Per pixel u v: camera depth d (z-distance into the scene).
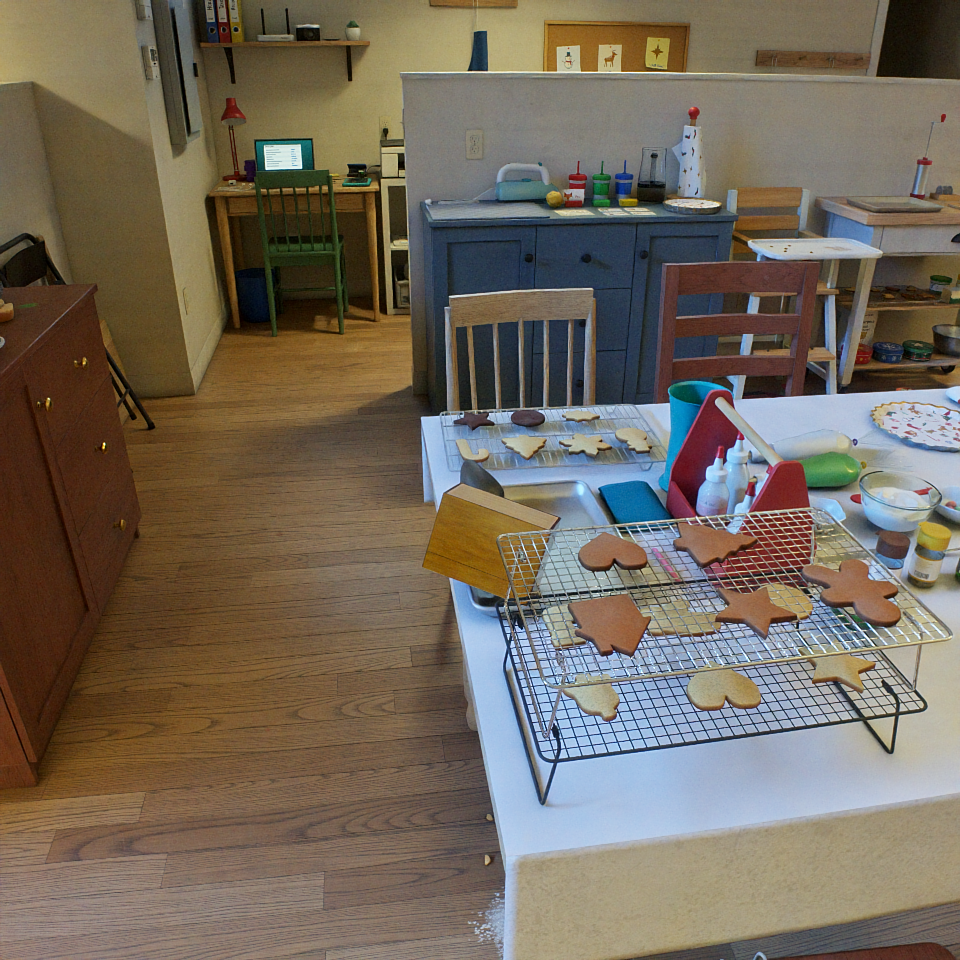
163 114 3.458
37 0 2.960
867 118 3.457
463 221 2.982
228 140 4.681
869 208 3.232
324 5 4.428
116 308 3.537
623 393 3.416
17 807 1.703
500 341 3.241
